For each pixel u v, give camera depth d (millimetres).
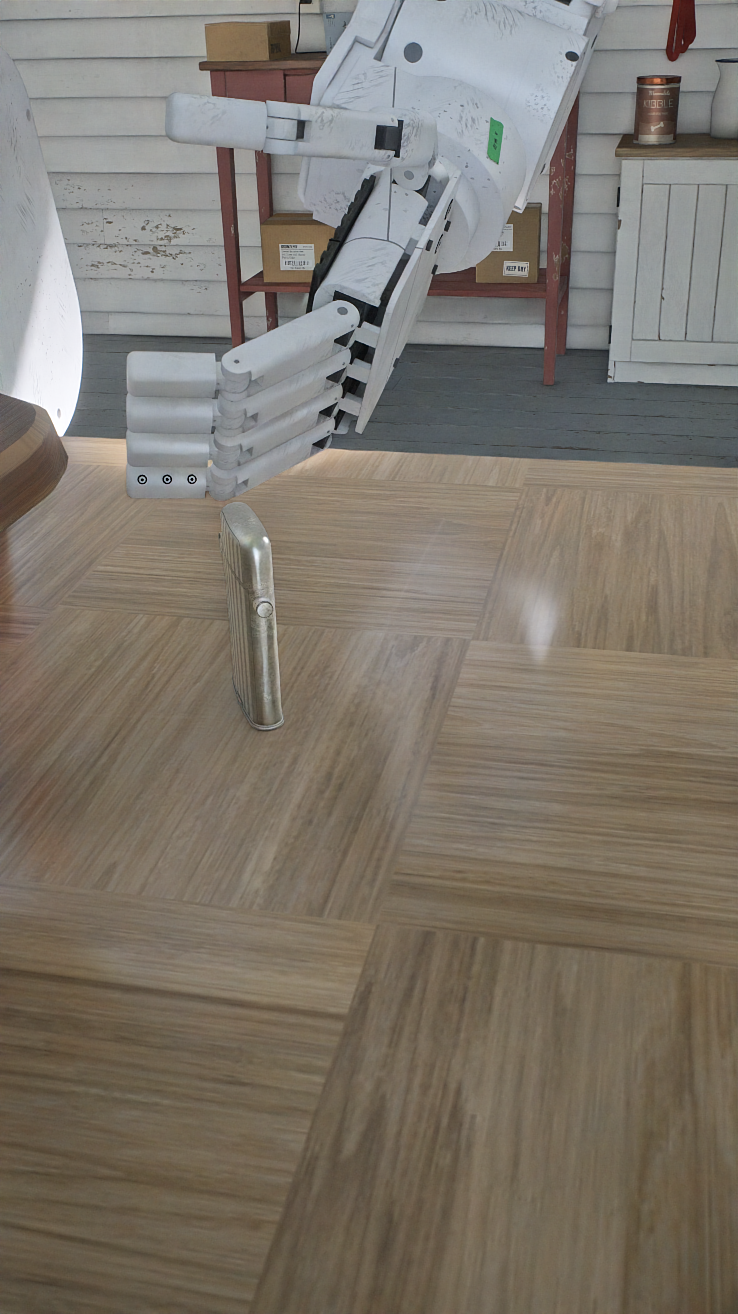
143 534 585
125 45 3847
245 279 4083
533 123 535
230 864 362
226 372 429
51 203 876
